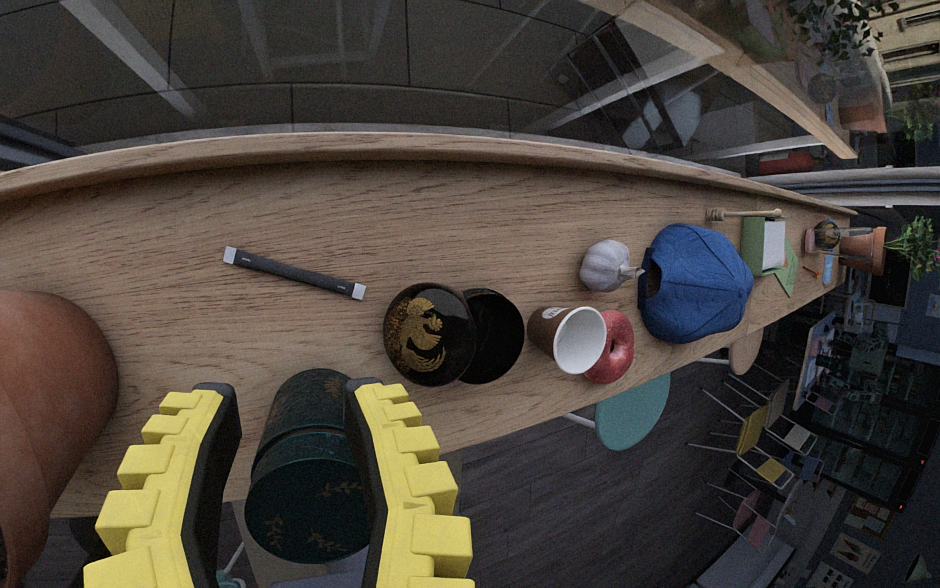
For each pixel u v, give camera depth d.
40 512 0.082
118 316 0.188
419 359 0.232
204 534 0.051
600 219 0.346
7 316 0.102
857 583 2.765
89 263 0.174
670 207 0.393
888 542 2.510
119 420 0.194
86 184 0.161
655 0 1.046
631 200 0.362
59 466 0.108
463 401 0.313
